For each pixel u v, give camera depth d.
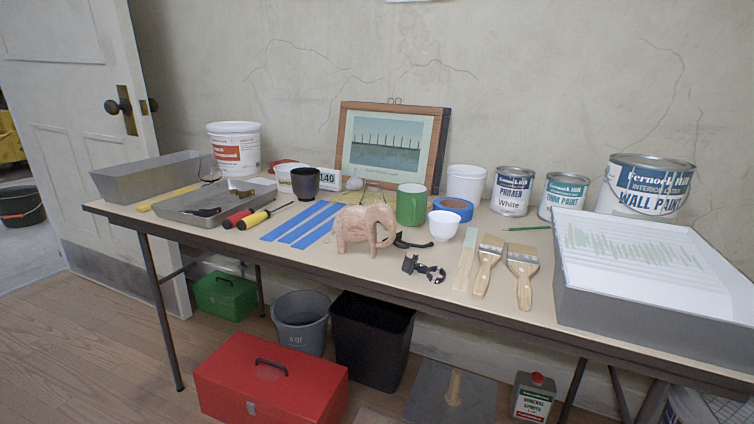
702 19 0.803
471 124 1.075
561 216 0.824
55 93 1.402
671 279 0.617
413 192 0.922
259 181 1.190
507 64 0.983
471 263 0.715
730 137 0.853
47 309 1.638
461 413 1.204
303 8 1.157
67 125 1.443
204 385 1.107
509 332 0.609
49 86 1.403
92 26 1.169
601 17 0.870
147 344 1.453
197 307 1.665
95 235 1.646
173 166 1.050
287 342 1.329
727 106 0.836
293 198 1.052
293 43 1.214
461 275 0.671
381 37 1.091
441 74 1.059
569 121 0.971
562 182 0.894
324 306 1.460
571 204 0.904
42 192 1.737
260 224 0.866
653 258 0.671
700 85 0.842
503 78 0.998
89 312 1.628
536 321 0.557
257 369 1.125
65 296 1.733
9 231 2.364
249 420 1.084
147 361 1.371
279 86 1.294
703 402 0.851
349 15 1.107
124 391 1.243
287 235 0.813
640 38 0.855
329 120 1.261
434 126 1.071
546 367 1.243
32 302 1.682
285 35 1.215
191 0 1.315
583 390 1.217
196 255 1.838
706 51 0.818
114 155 1.376
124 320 1.585
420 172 1.112
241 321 1.604
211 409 1.143
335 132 1.268
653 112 0.894
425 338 1.411
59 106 1.421
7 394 1.219
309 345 1.338
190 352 1.420
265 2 1.202
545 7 0.906
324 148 1.310
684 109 0.868
